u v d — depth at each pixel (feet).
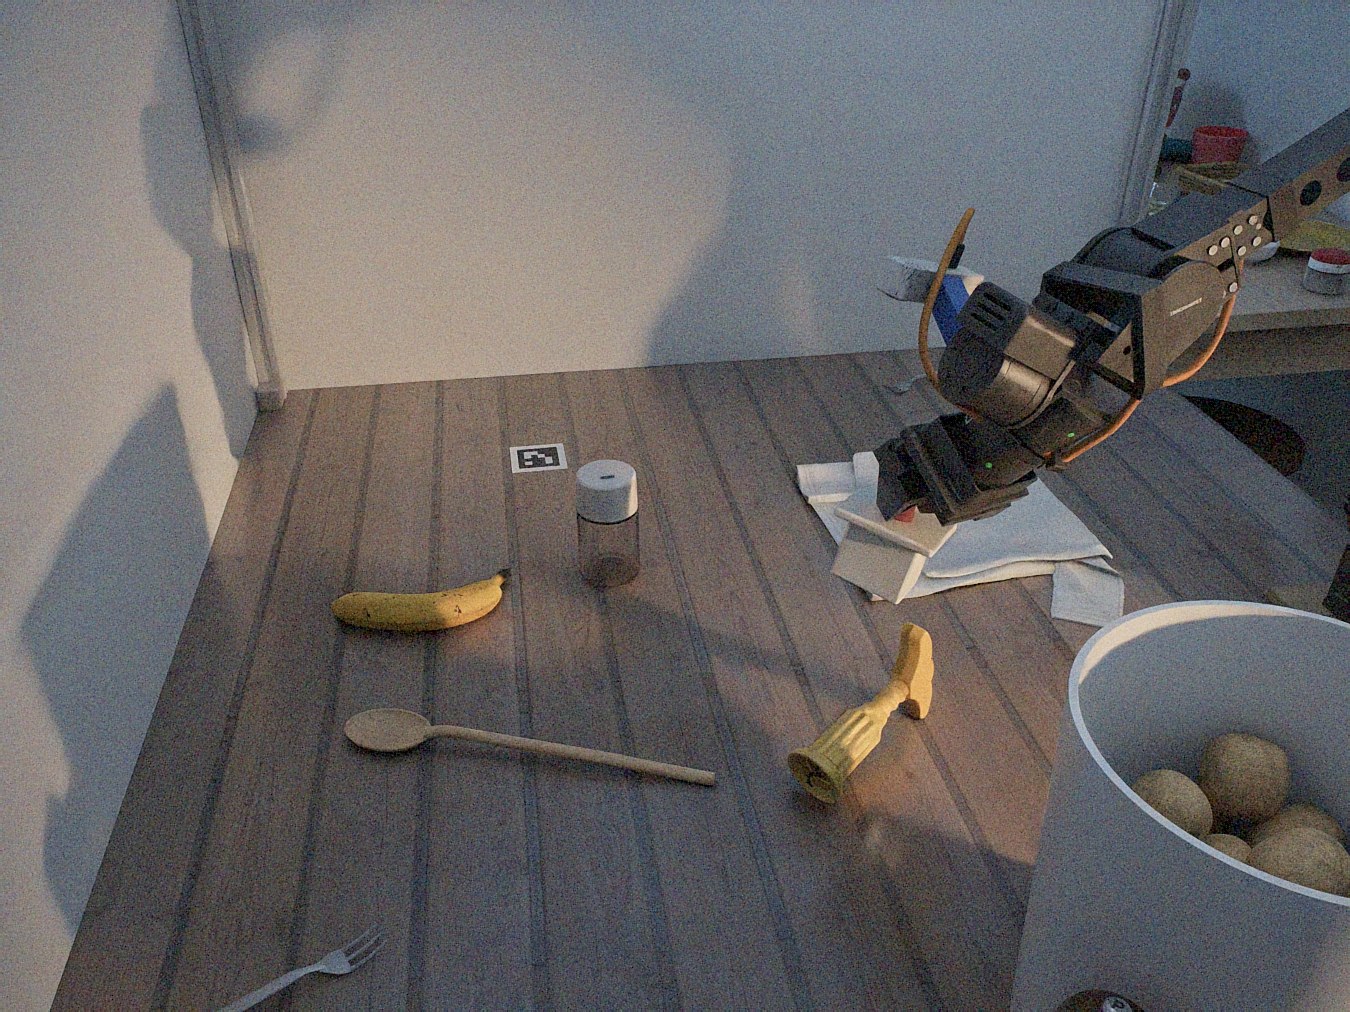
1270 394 7.927
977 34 4.474
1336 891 1.896
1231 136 7.808
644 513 3.952
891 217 4.824
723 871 2.597
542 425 4.539
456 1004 2.308
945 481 2.527
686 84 4.414
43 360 2.542
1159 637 2.075
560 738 2.979
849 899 2.527
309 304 4.658
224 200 4.299
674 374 4.953
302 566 3.683
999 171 4.786
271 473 4.216
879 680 3.173
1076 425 2.372
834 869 2.600
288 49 4.145
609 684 3.166
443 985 2.346
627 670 3.218
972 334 2.343
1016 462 2.480
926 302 2.587
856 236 4.847
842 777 2.735
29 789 2.294
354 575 3.636
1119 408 2.418
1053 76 4.605
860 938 2.438
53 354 2.602
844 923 2.472
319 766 2.897
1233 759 2.084
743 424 4.535
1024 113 4.669
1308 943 1.539
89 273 2.873
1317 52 7.202
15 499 2.342
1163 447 4.344
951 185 4.788
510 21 4.204
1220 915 1.592
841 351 5.127
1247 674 2.117
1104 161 4.830
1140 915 1.706
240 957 2.408
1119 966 1.787
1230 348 5.949
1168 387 4.805
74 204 2.810
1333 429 7.356
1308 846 1.937
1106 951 1.803
